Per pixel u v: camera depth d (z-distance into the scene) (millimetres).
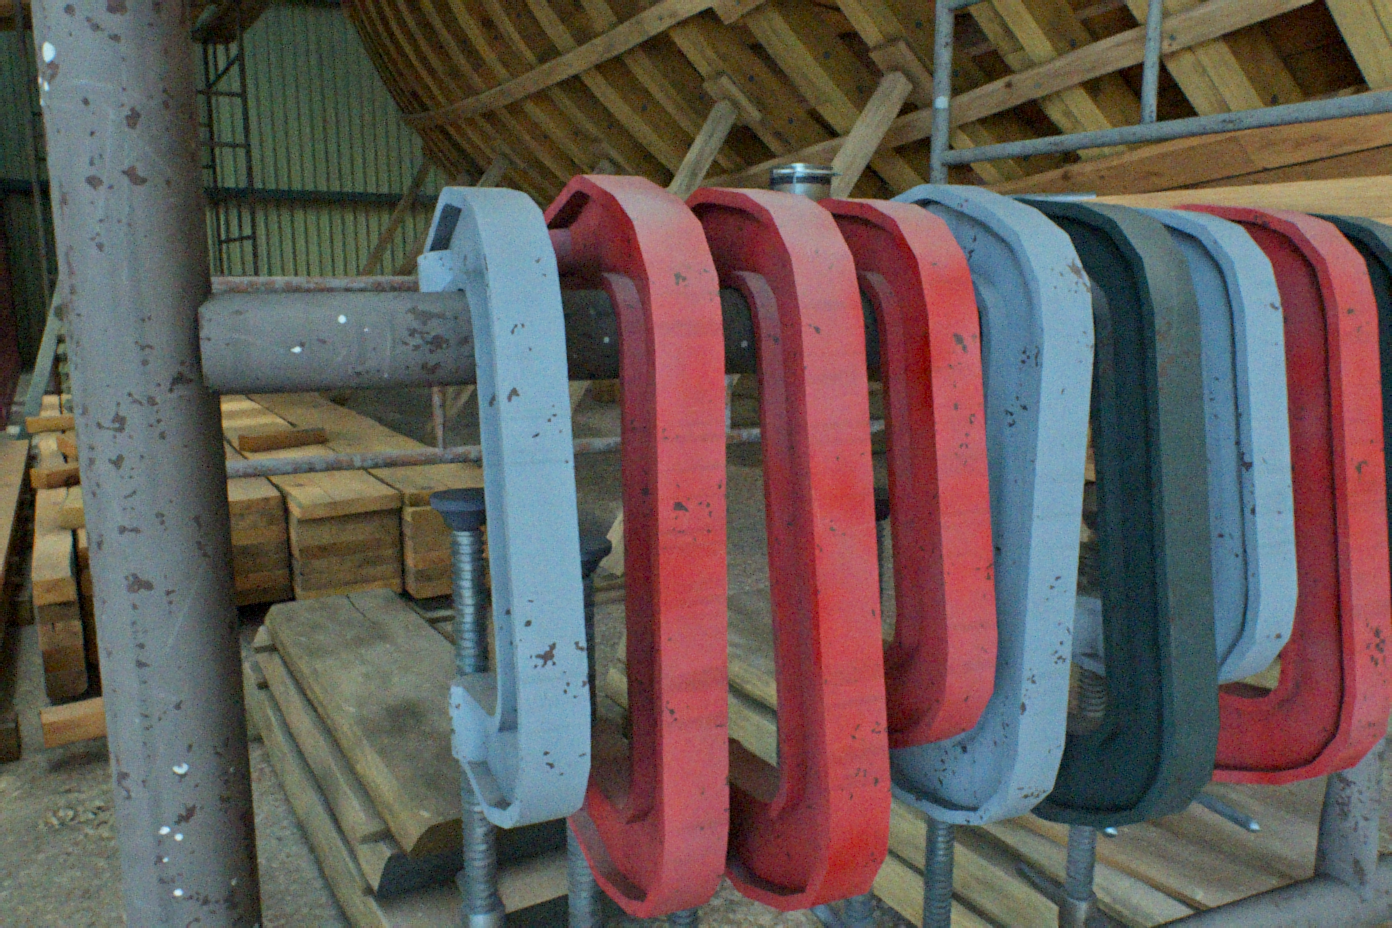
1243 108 3461
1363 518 462
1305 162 3491
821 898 380
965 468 387
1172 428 421
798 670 392
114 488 323
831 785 362
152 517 326
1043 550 418
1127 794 459
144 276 315
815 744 387
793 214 375
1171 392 420
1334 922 598
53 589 2600
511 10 5630
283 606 2712
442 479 3696
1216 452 467
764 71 4753
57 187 312
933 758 501
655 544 353
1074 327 406
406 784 1767
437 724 2002
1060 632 429
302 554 3391
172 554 330
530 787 332
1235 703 519
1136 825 1595
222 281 1933
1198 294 470
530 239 335
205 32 8500
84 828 2208
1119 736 461
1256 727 519
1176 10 3248
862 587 367
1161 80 3728
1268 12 3064
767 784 434
